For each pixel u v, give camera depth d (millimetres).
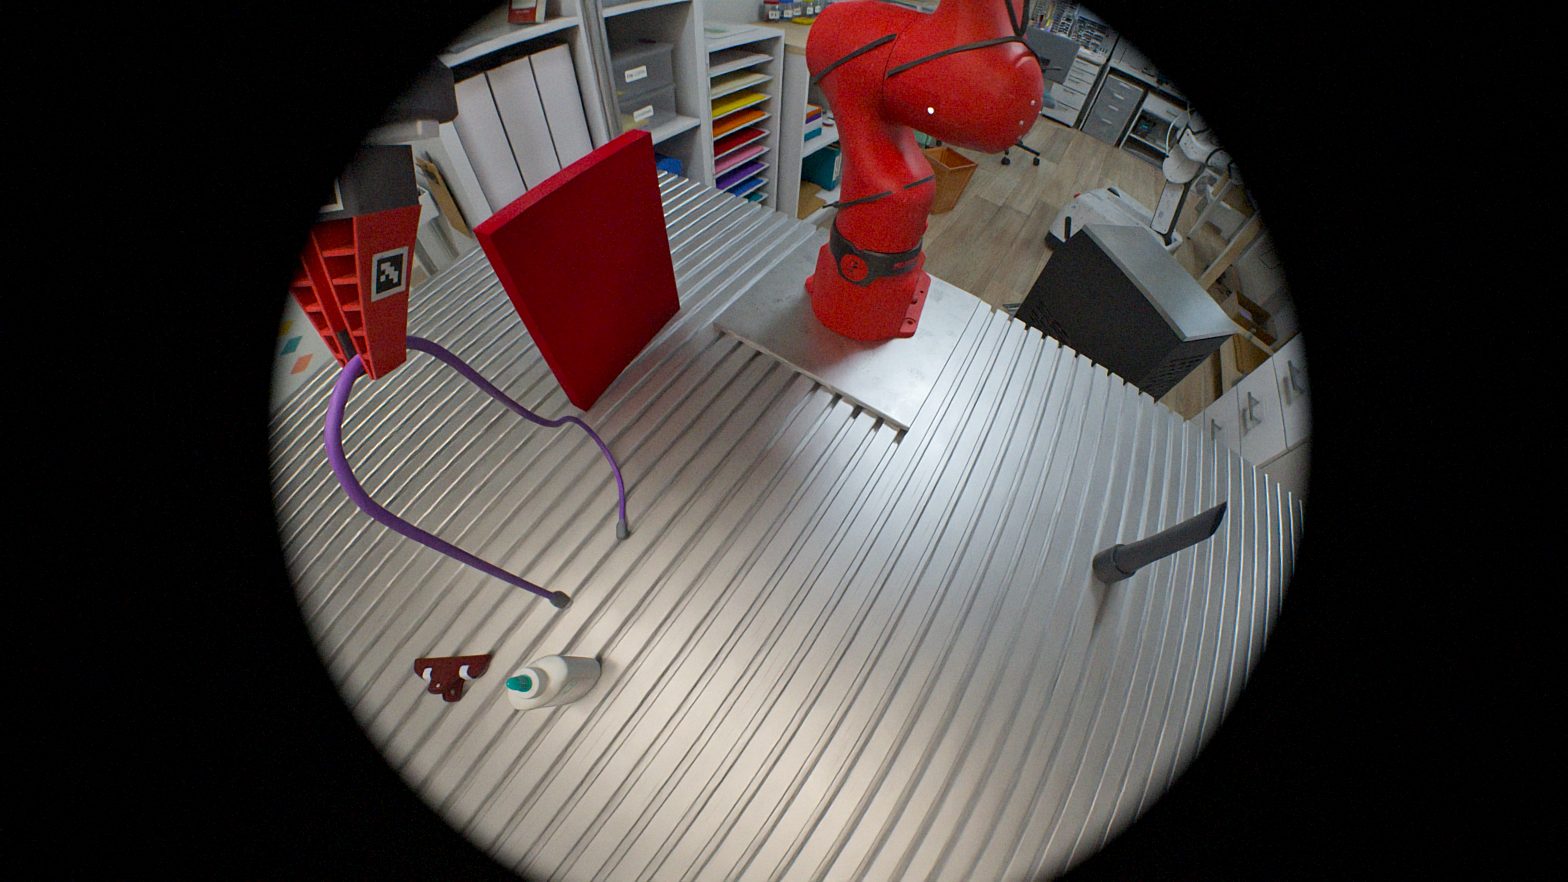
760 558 446
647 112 1038
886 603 428
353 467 457
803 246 707
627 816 309
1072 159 3066
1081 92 3230
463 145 691
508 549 429
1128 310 1051
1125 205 1908
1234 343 1707
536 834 289
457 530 432
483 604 394
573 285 410
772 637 416
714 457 504
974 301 665
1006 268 2056
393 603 380
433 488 455
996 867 294
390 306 130
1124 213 1827
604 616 403
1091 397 592
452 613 385
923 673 393
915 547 461
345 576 387
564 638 387
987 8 259
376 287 119
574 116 859
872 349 592
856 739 359
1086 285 1177
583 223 382
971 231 2212
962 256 2072
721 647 398
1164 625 421
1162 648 404
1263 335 1793
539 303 379
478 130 697
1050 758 355
